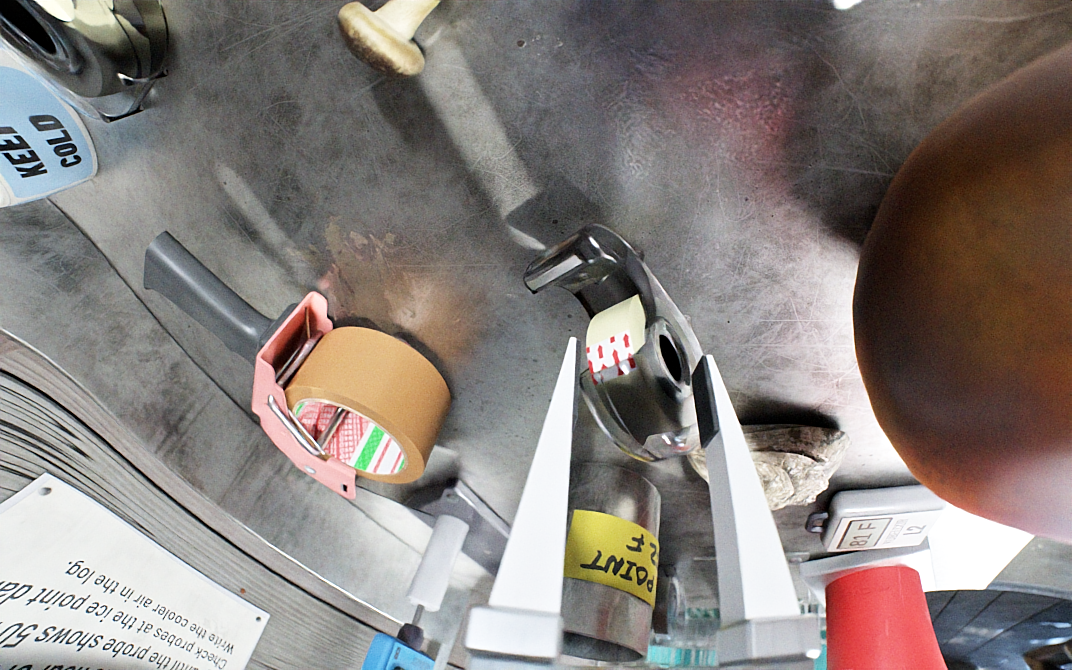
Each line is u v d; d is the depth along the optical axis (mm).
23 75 180
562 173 169
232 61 160
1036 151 58
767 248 167
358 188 197
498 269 210
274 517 417
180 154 204
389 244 216
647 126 148
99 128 203
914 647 237
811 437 215
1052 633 2163
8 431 282
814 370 202
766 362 206
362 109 168
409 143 175
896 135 121
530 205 183
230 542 490
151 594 343
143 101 182
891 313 95
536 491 118
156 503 378
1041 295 58
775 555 109
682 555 379
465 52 144
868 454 231
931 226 78
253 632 428
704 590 433
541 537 110
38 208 262
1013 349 63
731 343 204
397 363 248
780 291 179
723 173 152
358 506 510
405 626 336
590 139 157
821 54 113
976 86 102
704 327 202
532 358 246
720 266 179
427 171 183
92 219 270
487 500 391
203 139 194
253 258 249
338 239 221
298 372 243
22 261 251
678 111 142
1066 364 57
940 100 108
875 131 123
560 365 245
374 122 171
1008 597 1984
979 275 67
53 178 202
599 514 268
